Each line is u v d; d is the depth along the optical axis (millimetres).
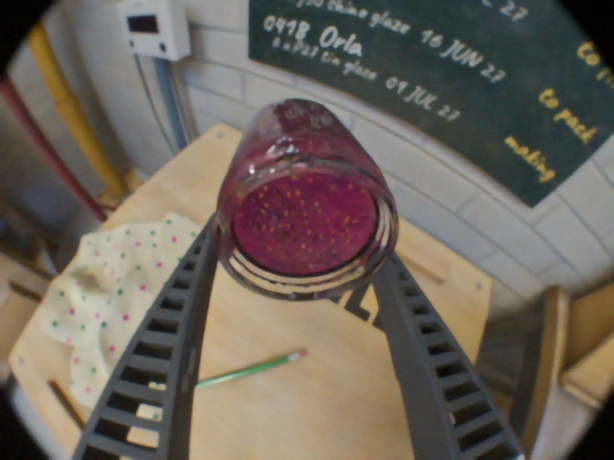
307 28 248
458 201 344
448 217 379
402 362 74
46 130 646
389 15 190
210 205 357
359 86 283
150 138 806
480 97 205
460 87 211
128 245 293
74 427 151
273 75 352
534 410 204
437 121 260
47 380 178
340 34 236
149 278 260
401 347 77
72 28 466
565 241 251
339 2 202
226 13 284
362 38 228
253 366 258
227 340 269
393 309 86
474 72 189
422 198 385
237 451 202
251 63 350
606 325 176
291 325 289
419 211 409
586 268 242
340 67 274
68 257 905
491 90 191
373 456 214
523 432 194
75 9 373
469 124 237
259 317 288
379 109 310
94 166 871
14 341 456
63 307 199
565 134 161
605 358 153
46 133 653
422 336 72
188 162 393
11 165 536
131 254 288
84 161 942
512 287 390
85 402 177
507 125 206
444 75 212
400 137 325
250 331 278
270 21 259
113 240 299
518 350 523
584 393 172
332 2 205
